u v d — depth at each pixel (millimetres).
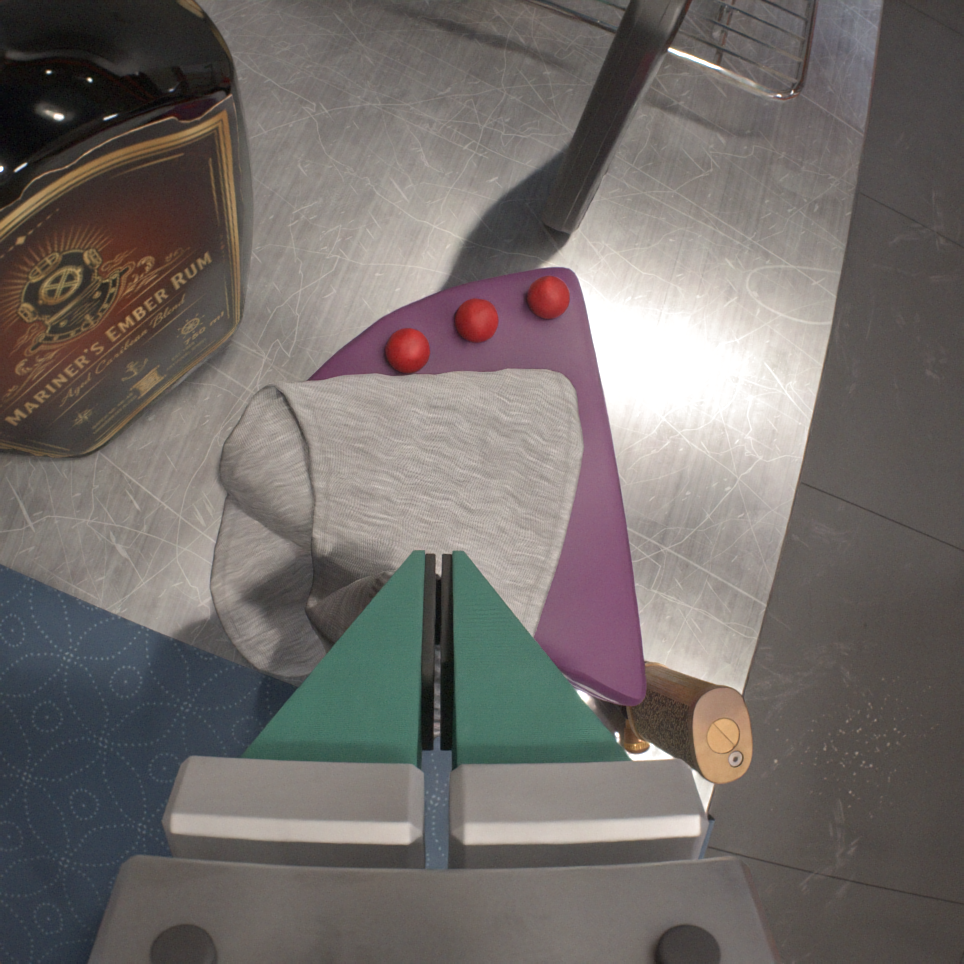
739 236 317
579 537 232
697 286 309
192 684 255
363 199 297
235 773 87
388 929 68
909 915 1167
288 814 82
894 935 1157
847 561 1265
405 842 82
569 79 320
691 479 294
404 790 87
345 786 87
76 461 264
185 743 251
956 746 1233
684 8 187
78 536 260
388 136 303
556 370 240
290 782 87
